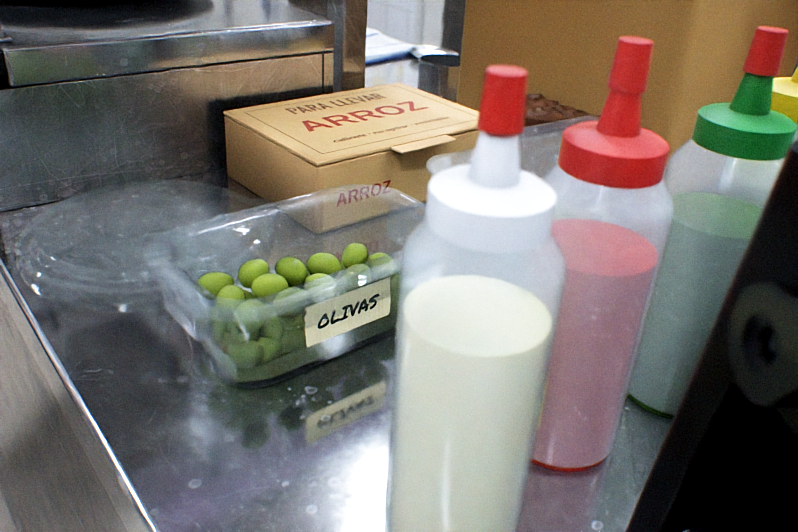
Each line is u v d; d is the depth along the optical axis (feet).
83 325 1.450
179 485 1.099
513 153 0.786
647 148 0.958
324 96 2.251
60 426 1.631
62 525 2.141
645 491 0.975
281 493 1.096
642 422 1.287
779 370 0.622
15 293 1.546
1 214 1.858
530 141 2.185
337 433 1.218
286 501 1.083
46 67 1.790
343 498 1.095
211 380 1.321
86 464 1.465
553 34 2.253
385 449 1.191
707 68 2.016
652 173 0.965
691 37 1.909
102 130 1.941
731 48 2.051
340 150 1.840
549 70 2.301
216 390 1.298
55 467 1.909
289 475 1.129
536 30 2.302
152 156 2.057
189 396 1.279
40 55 1.771
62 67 1.813
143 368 1.341
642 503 0.980
